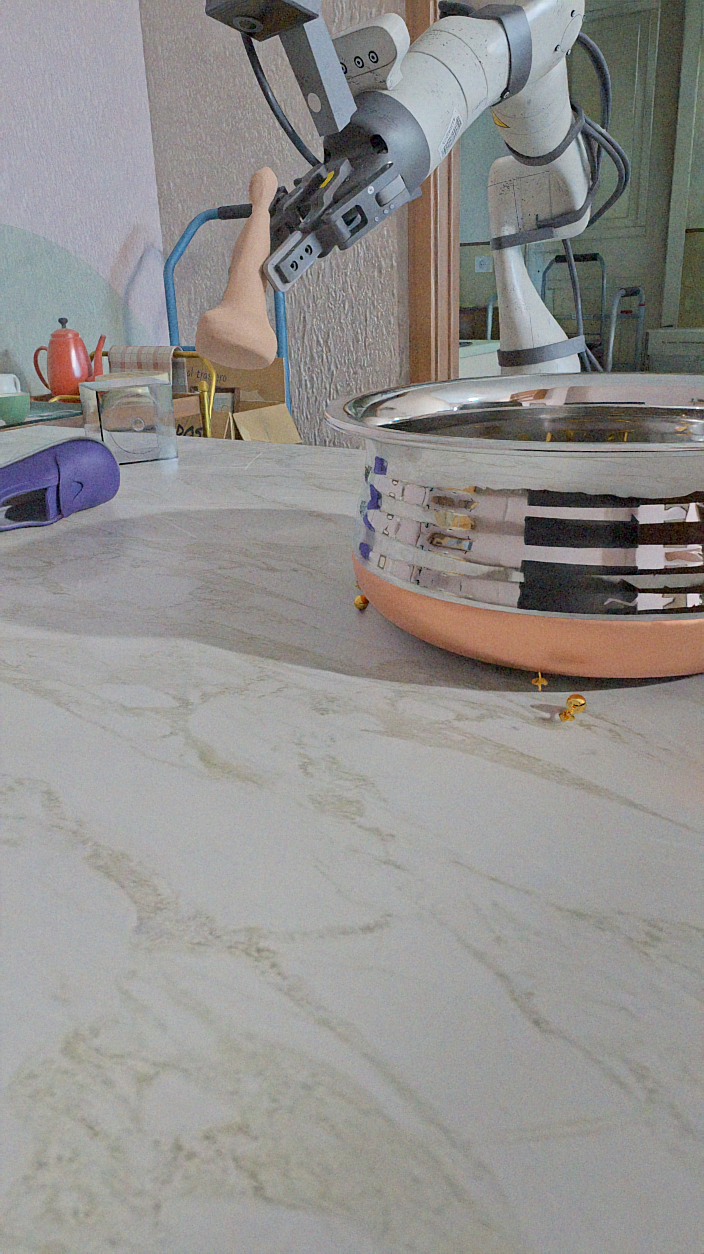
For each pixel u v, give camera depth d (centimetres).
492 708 37.7
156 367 203.8
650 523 34.5
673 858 27.6
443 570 38.2
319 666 42.5
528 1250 16.7
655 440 53.9
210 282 248.4
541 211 99.5
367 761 33.9
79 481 71.2
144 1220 17.5
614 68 370.3
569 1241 16.8
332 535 64.3
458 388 53.6
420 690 39.6
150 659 44.1
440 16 73.2
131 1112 19.9
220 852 28.8
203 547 62.6
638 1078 20.2
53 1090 20.5
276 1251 16.9
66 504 70.1
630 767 32.8
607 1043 21.1
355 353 230.0
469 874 27.3
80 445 71.9
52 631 48.3
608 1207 17.4
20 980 23.8
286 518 69.4
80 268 232.9
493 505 36.3
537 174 98.5
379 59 62.7
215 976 23.7
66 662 44.2
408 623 40.8
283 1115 19.6
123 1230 17.4
